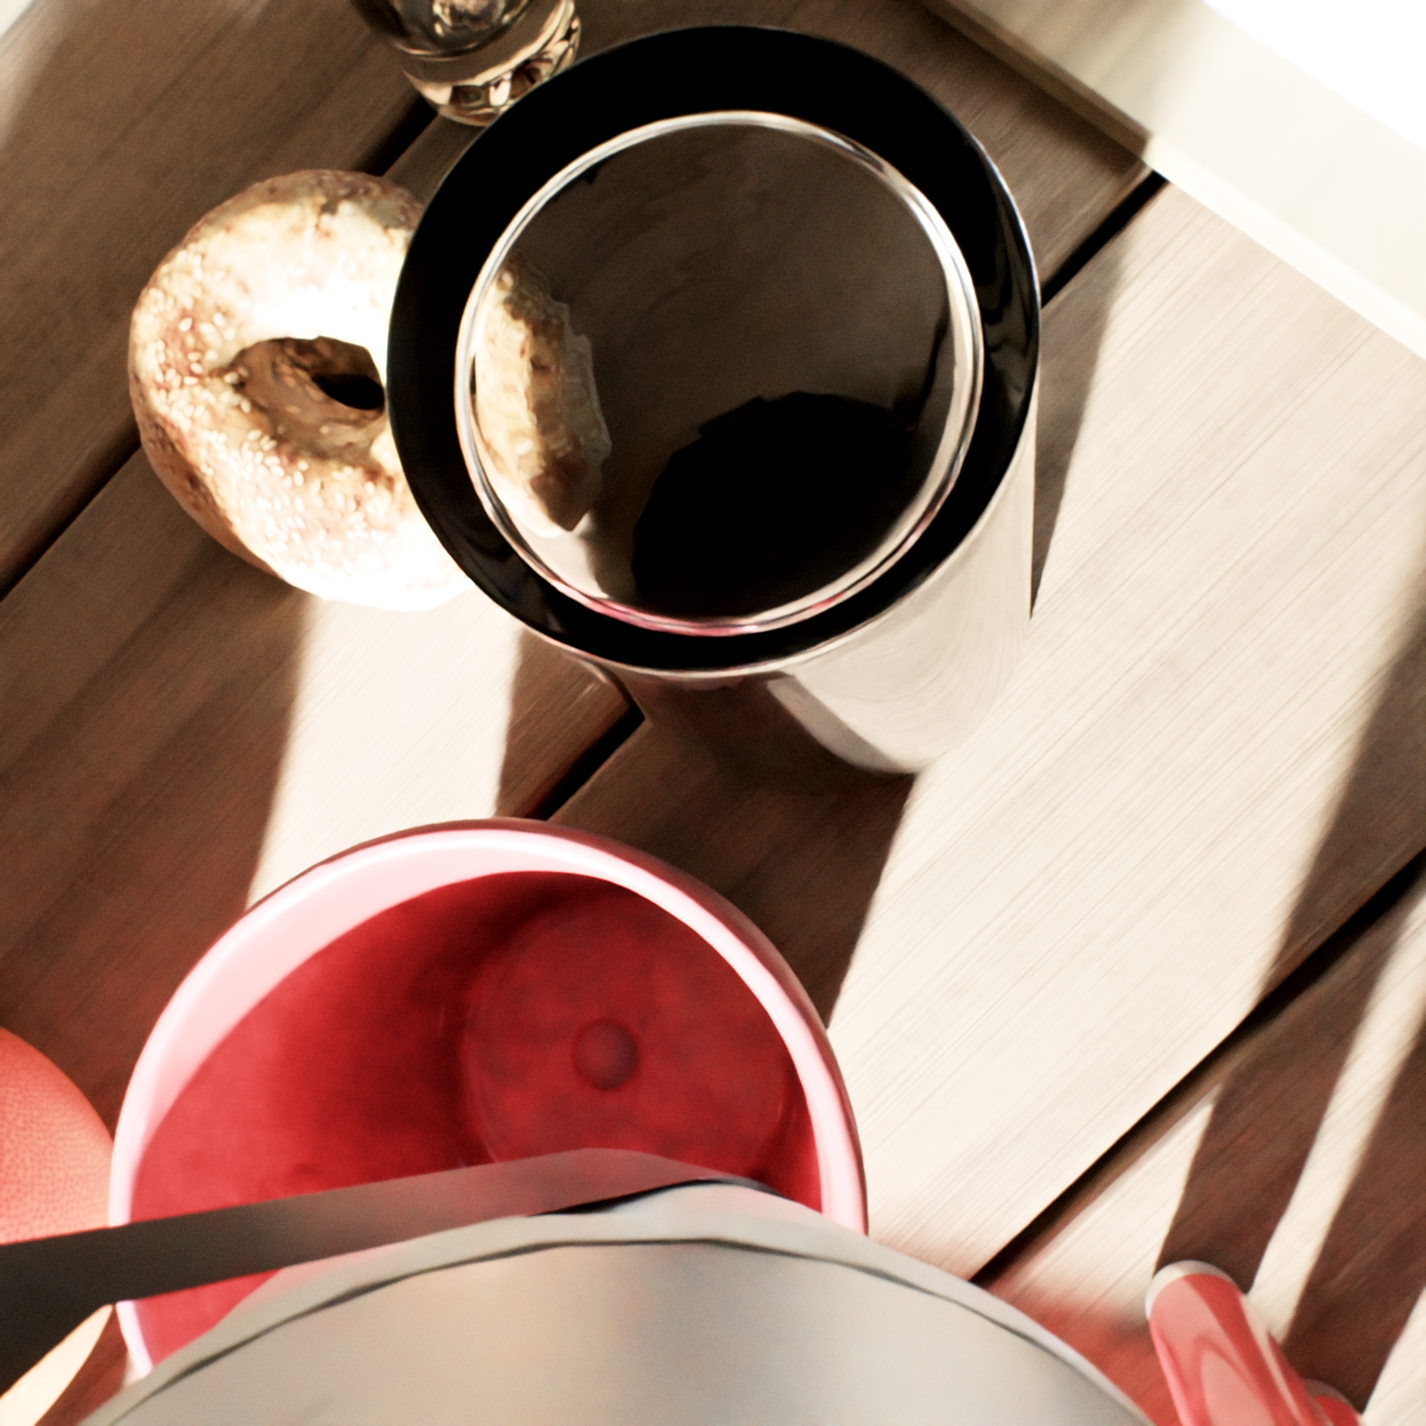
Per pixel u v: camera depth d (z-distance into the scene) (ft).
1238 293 0.790
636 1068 0.801
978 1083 0.793
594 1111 0.806
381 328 0.782
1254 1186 0.762
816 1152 0.564
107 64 0.940
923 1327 0.170
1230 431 0.787
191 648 0.903
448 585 0.808
